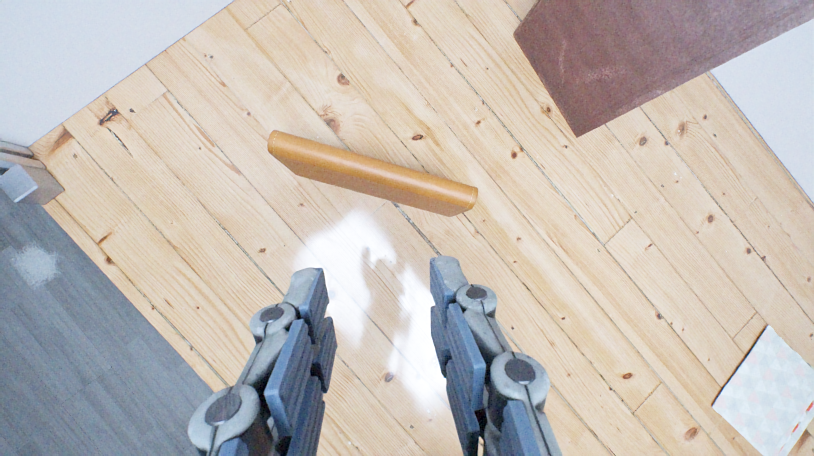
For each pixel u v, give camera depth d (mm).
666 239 393
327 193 349
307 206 346
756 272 405
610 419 376
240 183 339
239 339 333
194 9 322
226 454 63
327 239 347
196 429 67
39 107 295
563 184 380
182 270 330
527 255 372
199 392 1042
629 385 380
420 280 357
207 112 338
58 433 992
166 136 333
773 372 397
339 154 257
